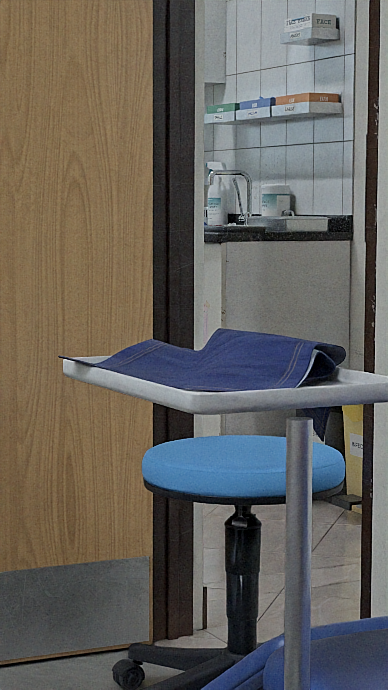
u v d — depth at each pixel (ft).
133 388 4.017
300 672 3.901
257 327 15.867
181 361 4.635
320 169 16.819
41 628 9.774
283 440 8.939
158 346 4.726
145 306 9.886
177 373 4.447
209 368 4.256
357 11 16.016
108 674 9.574
